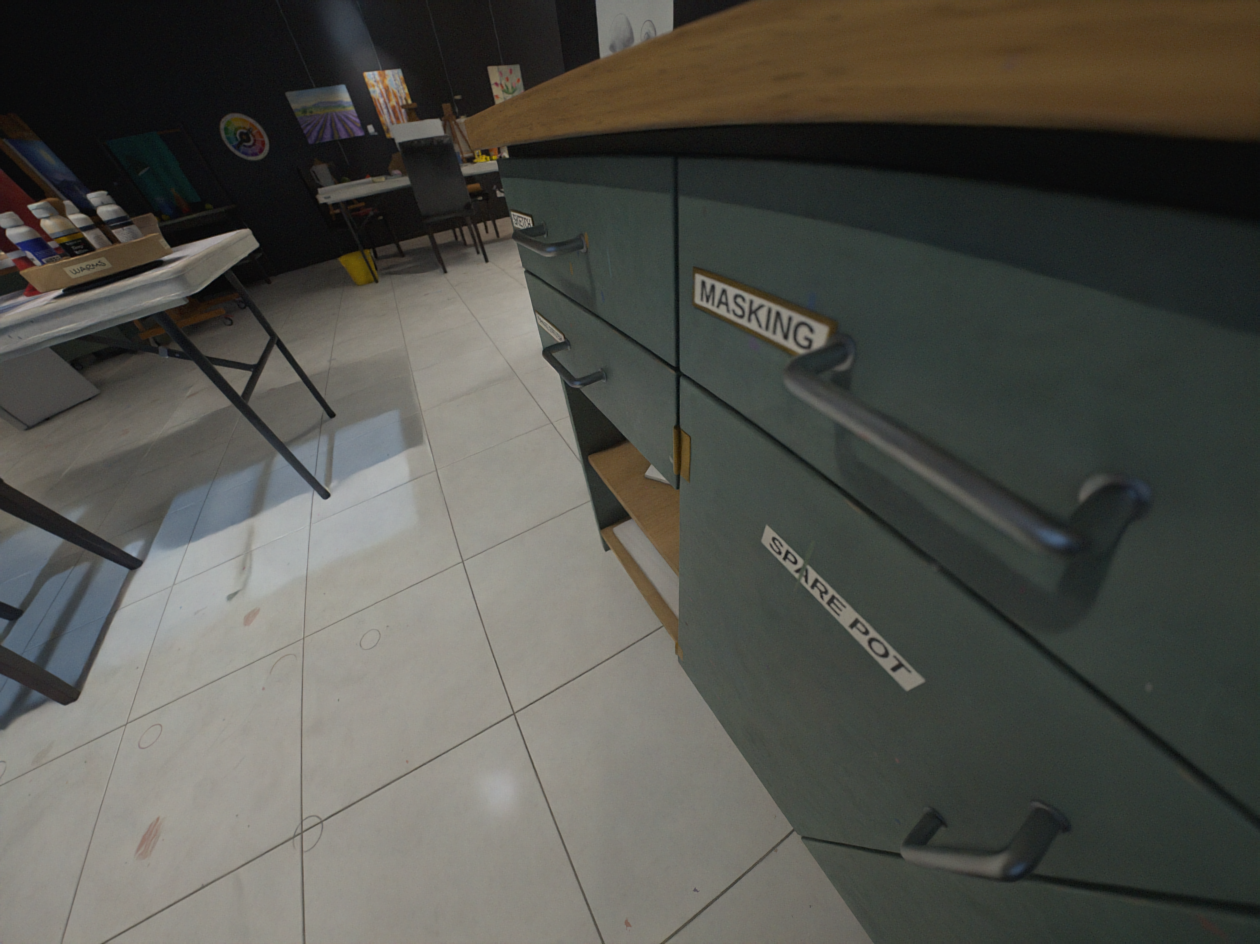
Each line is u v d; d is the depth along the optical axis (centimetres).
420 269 331.1
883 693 20.8
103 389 213.2
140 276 64.4
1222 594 7.4
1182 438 7.2
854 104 8.4
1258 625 7.0
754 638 34.2
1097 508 8.0
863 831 30.7
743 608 33.5
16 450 166.4
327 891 53.2
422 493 118.7
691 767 65.0
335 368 192.7
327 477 127.9
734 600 34.5
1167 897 10.8
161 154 296.0
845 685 24.1
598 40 72.3
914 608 16.4
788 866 54.0
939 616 15.4
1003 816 16.0
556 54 412.0
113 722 71.5
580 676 77.7
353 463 132.4
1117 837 11.5
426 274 314.7
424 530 107.8
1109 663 10.1
